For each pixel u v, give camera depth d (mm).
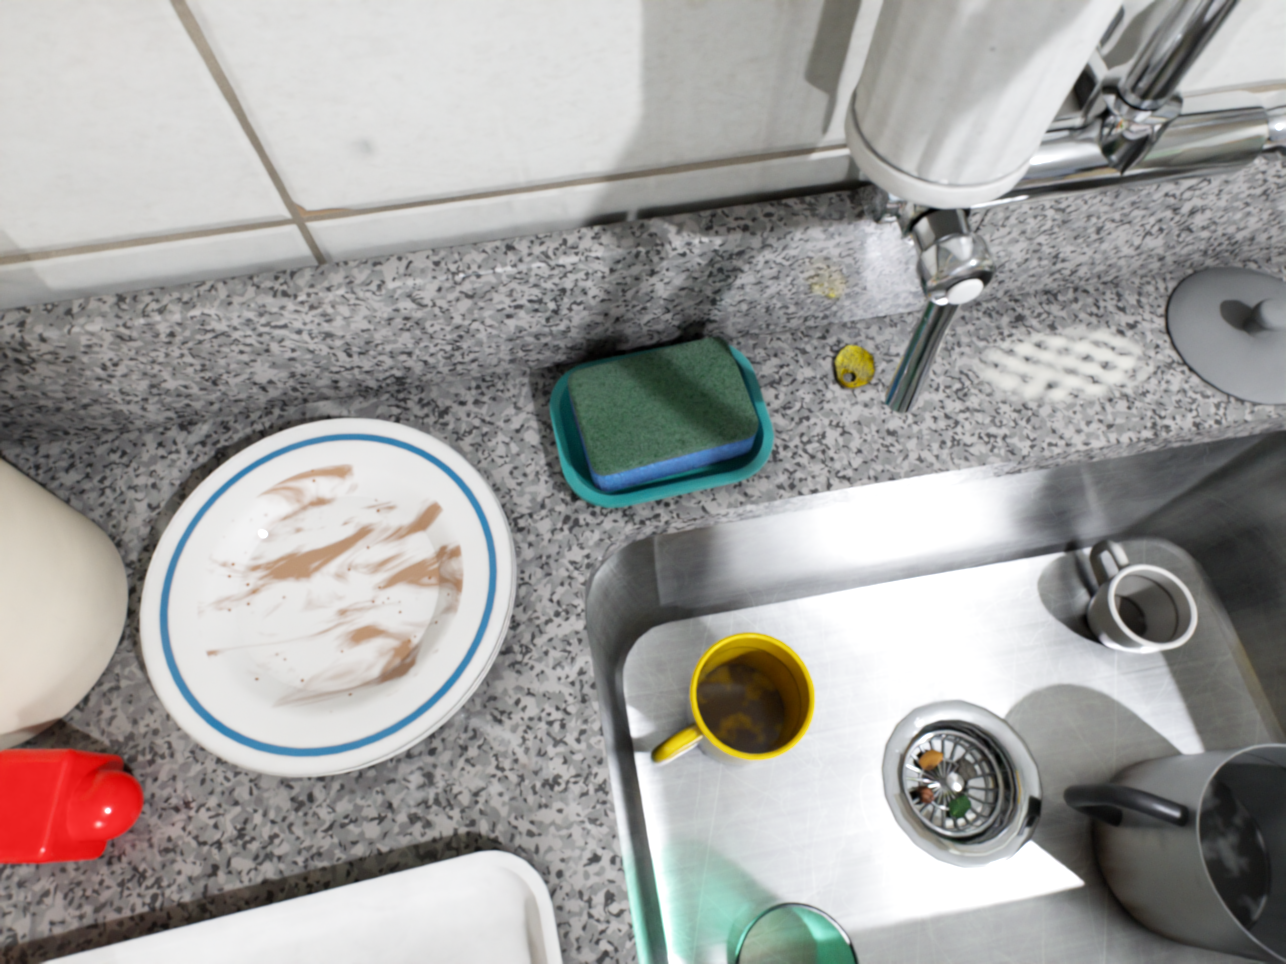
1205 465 562
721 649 556
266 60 319
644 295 453
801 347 511
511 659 435
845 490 476
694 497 472
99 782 377
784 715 605
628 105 370
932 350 353
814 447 485
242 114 339
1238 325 511
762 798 591
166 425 488
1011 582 652
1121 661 630
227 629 427
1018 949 555
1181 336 512
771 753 512
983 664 629
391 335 445
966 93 261
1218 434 505
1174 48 291
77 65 307
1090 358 509
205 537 439
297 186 378
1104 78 321
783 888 568
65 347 406
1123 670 627
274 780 412
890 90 281
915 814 589
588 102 364
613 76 354
